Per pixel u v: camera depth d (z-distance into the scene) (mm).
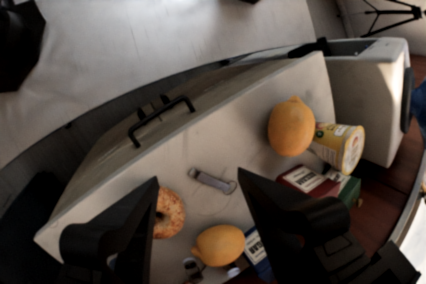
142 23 277
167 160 236
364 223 357
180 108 406
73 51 234
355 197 342
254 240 316
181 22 307
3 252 163
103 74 276
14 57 146
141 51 294
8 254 182
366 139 404
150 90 934
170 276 302
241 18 353
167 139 234
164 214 224
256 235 324
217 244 247
